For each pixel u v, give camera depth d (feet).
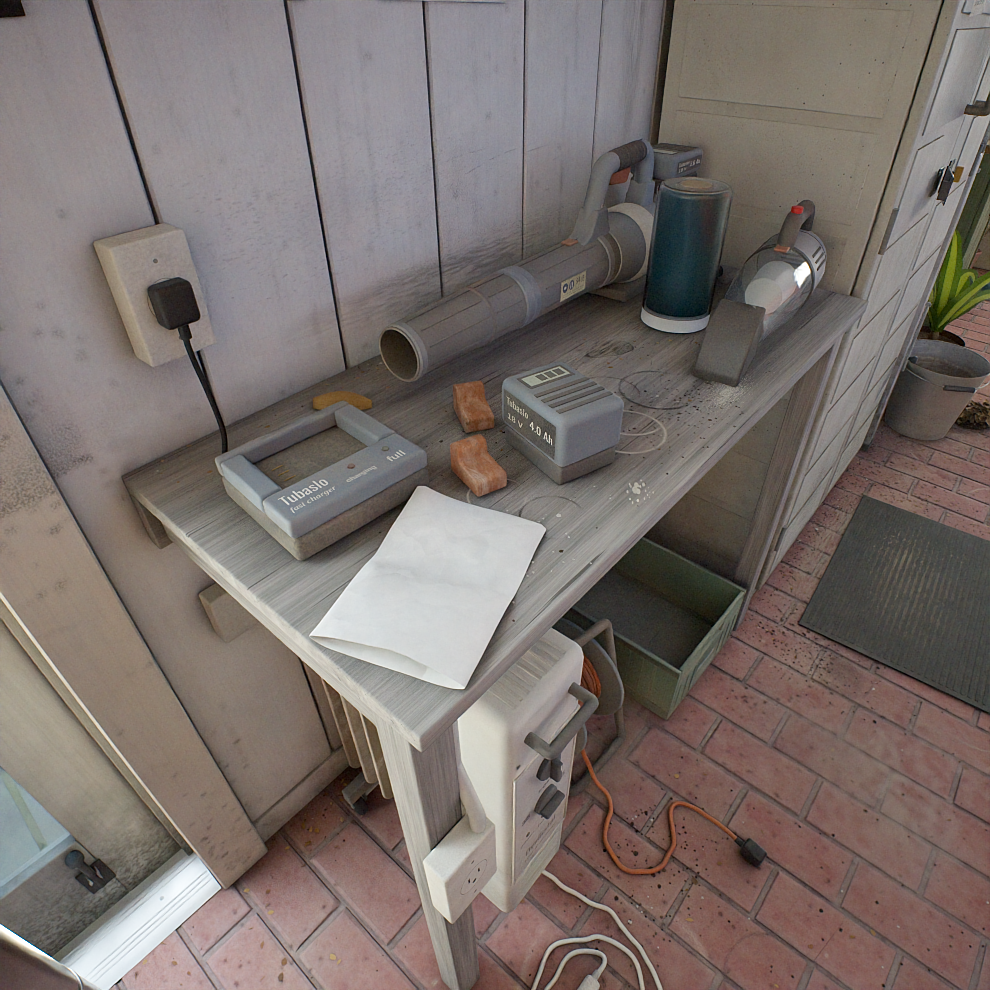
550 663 2.245
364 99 2.276
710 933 3.309
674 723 4.295
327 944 3.297
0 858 2.785
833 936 3.276
